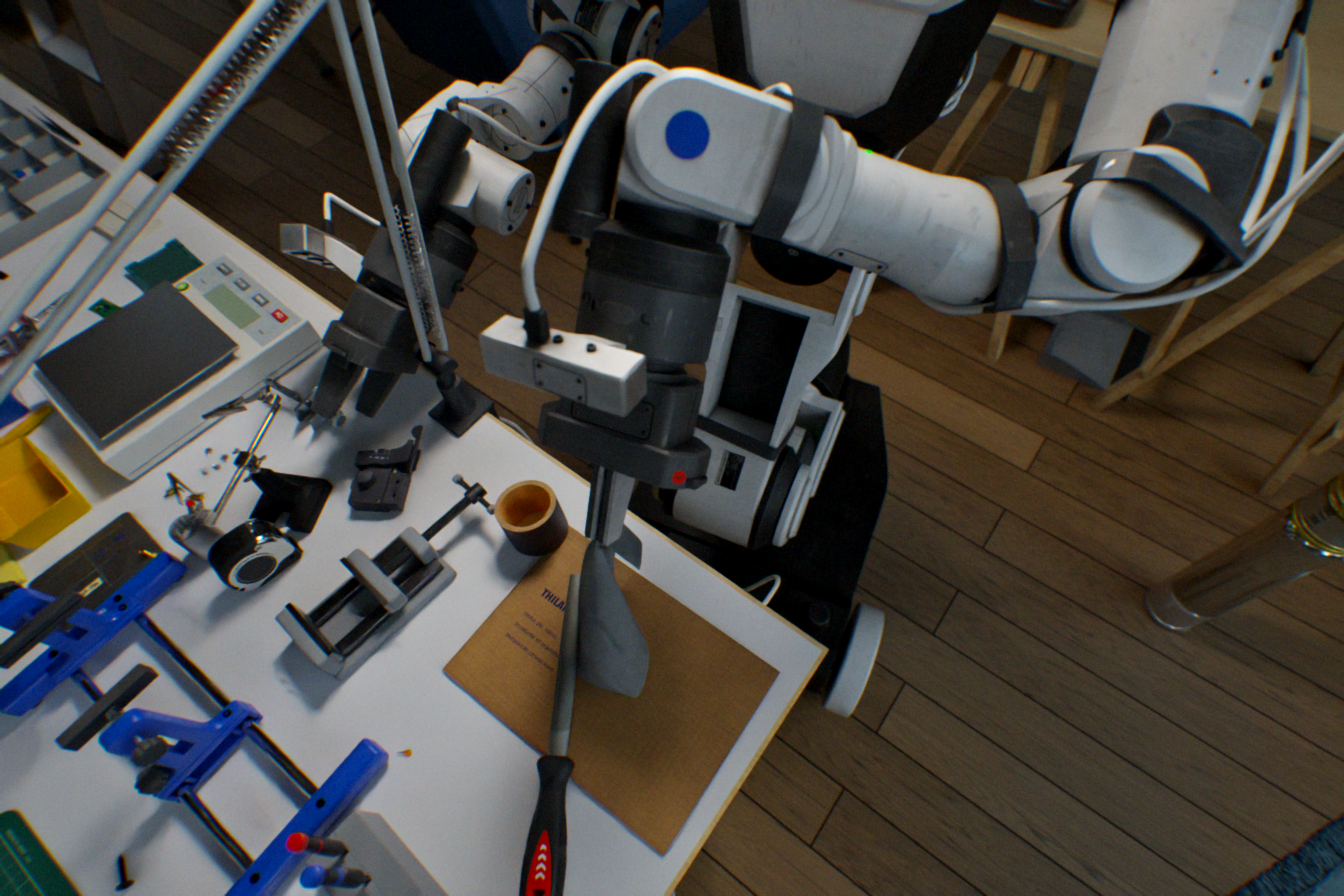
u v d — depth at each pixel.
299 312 0.752
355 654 0.588
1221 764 1.218
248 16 0.383
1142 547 1.431
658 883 0.508
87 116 2.186
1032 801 1.195
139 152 0.375
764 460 0.801
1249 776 1.207
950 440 1.575
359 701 0.579
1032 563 1.419
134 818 0.538
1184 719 1.258
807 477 0.862
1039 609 1.369
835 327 0.721
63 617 0.517
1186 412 1.601
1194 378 1.650
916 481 1.523
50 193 0.928
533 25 0.743
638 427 0.429
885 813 1.190
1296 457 1.374
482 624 0.607
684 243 0.387
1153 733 1.247
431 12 1.483
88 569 0.641
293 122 2.259
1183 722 1.255
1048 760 1.228
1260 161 2.052
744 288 0.743
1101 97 0.420
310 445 0.713
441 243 0.622
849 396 1.414
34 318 0.785
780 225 0.372
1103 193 0.369
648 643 0.595
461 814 0.534
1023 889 1.129
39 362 0.703
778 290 1.827
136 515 0.675
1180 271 0.384
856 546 1.265
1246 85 0.380
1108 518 1.467
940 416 1.610
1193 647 1.324
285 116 2.277
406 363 0.680
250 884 0.491
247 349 0.724
